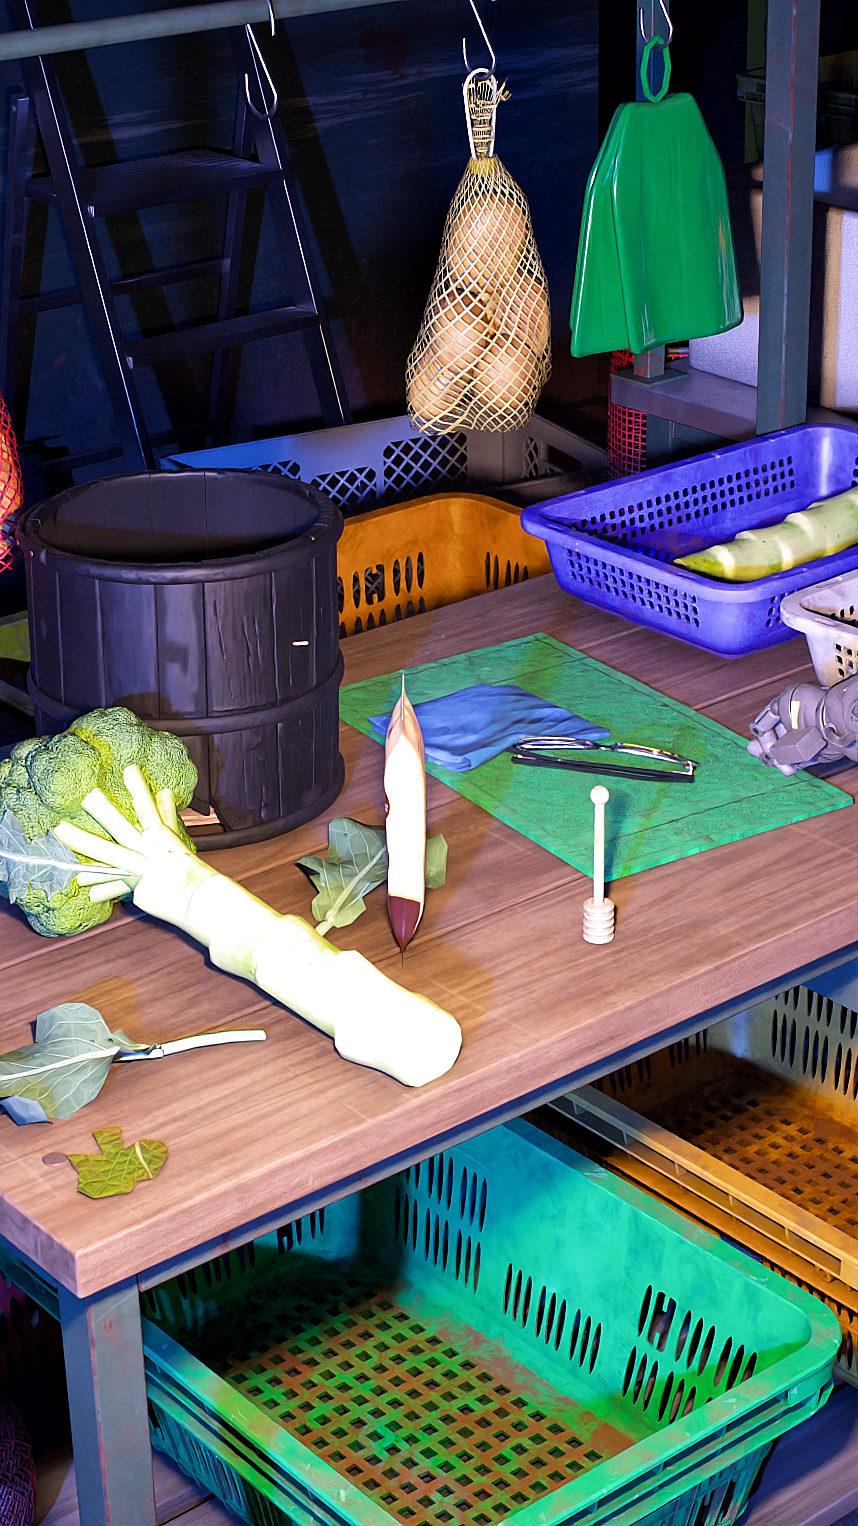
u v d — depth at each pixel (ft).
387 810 5.626
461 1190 7.614
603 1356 7.210
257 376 16.620
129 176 14.690
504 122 17.254
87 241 14.080
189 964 5.798
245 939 5.557
